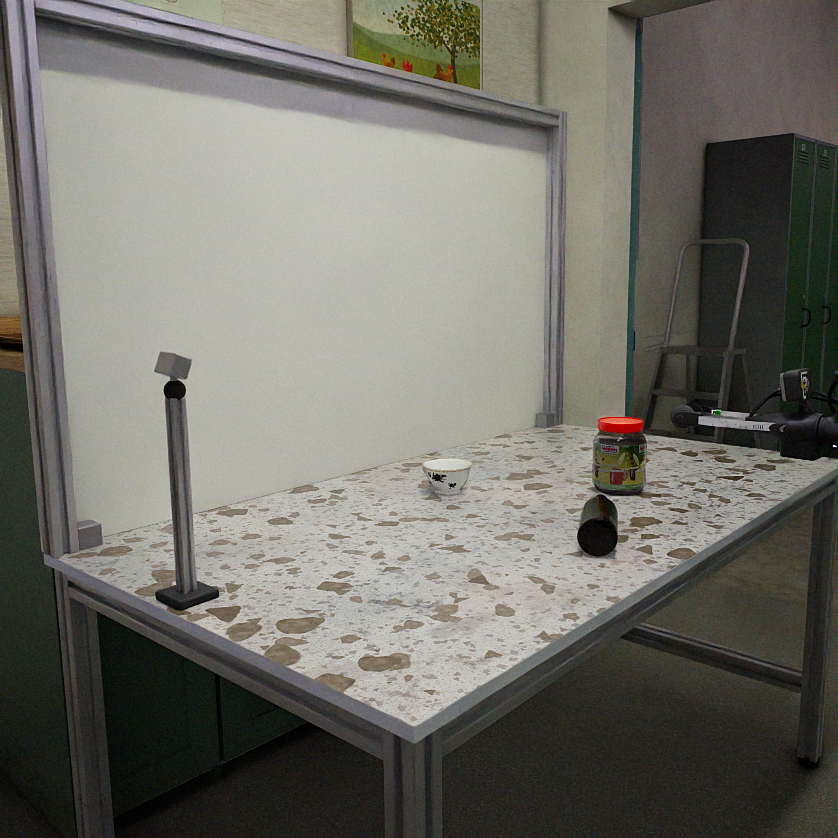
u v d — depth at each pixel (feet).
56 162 4.116
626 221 10.720
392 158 5.860
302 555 4.166
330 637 3.220
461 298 6.589
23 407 5.228
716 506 4.932
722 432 12.489
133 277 4.483
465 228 6.540
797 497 5.244
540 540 4.350
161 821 5.870
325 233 5.467
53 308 4.046
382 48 8.624
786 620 9.087
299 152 5.240
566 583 3.746
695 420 4.434
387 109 5.776
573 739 6.831
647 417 13.247
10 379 5.323
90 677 4.360
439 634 3.234
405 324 6.132
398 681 2.866
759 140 13.498
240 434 5.115
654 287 13.376
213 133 4.763
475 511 4.894
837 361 15.700
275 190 5.130
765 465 5.945
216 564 4.052
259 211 5.056
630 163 10.643
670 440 6.862
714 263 14.278
